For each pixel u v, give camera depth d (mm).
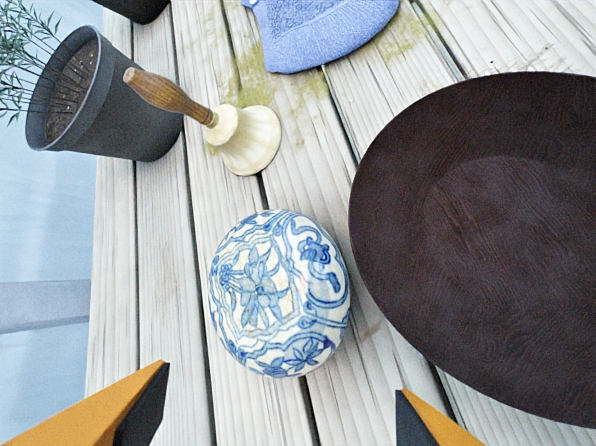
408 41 303
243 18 450
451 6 290
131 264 433
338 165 307
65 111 397
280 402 275
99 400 79
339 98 327
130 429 76
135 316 403
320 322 211
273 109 372
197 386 324
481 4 276
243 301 237
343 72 333
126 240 454
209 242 368
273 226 246
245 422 287
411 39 302
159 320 377
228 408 299
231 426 293
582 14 236
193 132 439
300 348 211
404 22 311
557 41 239
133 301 411
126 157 432
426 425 85
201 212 389
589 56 227
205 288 353
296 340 212
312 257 225
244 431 285
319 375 264
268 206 353
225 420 298
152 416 91
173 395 337
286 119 357
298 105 353
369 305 258
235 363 308
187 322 354
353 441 239
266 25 398
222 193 379
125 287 427
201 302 359
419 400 94
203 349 336
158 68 537
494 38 263
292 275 223
